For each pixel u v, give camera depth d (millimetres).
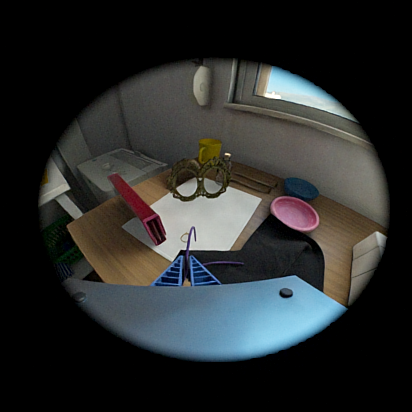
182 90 470
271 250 254
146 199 348
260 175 481
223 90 401
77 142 613
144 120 703
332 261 252
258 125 432
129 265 222
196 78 344
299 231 280
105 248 239
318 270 232
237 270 228
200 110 501
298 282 64
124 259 229
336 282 217
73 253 587
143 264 227
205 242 270
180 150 716
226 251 248
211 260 233
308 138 372
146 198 351
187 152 699
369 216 386
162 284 89
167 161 839
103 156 618
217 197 366
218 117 486
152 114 642
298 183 424
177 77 434
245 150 524
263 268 231
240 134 490
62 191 291
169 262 236
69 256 571
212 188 399
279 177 485
